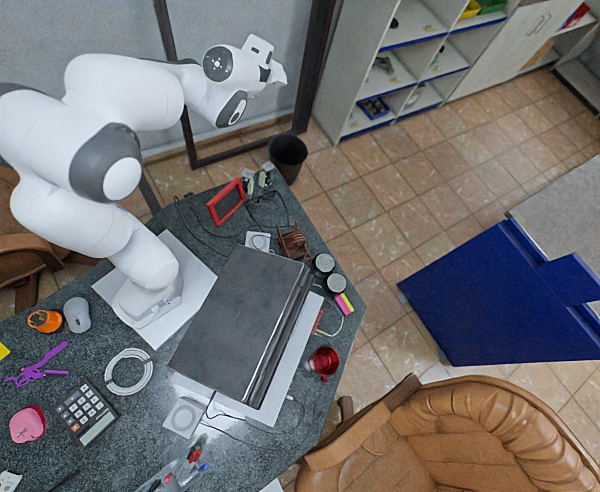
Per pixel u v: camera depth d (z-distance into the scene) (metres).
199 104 0.721
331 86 2.151
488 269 1.405
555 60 3.498
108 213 0.540
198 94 0.711
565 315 1.202
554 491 0.864
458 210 2.447
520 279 1.293
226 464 0.898
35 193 0.443
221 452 0.906
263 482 0.901
